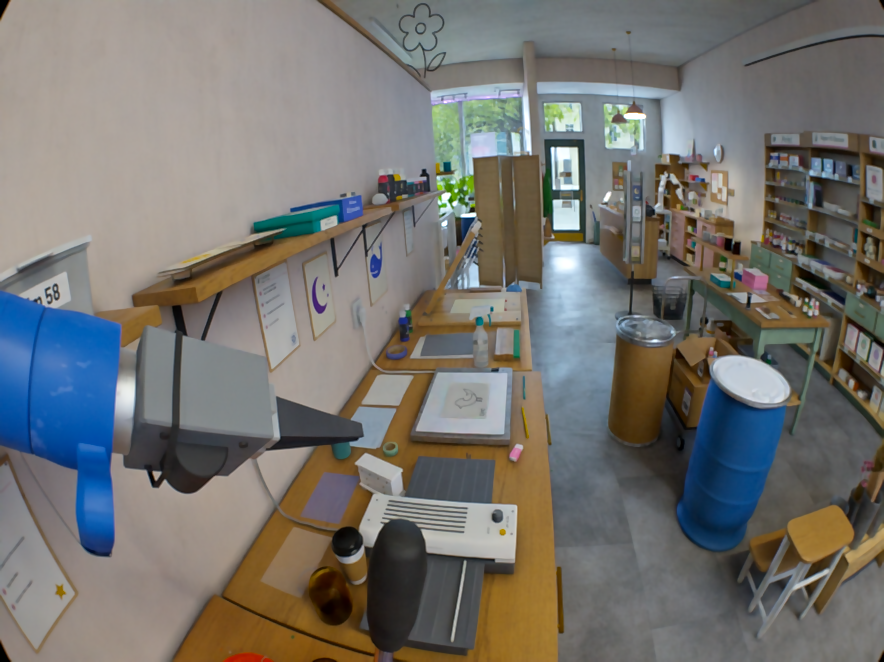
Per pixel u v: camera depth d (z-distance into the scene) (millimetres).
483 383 1298
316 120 1084
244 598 613
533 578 652
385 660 216
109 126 385
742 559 1280
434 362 1549
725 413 1296
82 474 99
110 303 430
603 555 1575
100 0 281
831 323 2291
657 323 2232
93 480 101
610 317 4266
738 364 1455
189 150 586
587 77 6328
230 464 216
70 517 310
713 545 1394
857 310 1792
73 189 335
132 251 472
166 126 515
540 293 5292
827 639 644
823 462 1540
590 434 2431
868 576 687
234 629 527
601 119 7567
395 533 173
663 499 1791
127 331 320
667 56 5298
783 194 3234
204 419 167
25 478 237
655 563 1452
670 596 1273
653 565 1446
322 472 987
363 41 1400
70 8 222
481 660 515
